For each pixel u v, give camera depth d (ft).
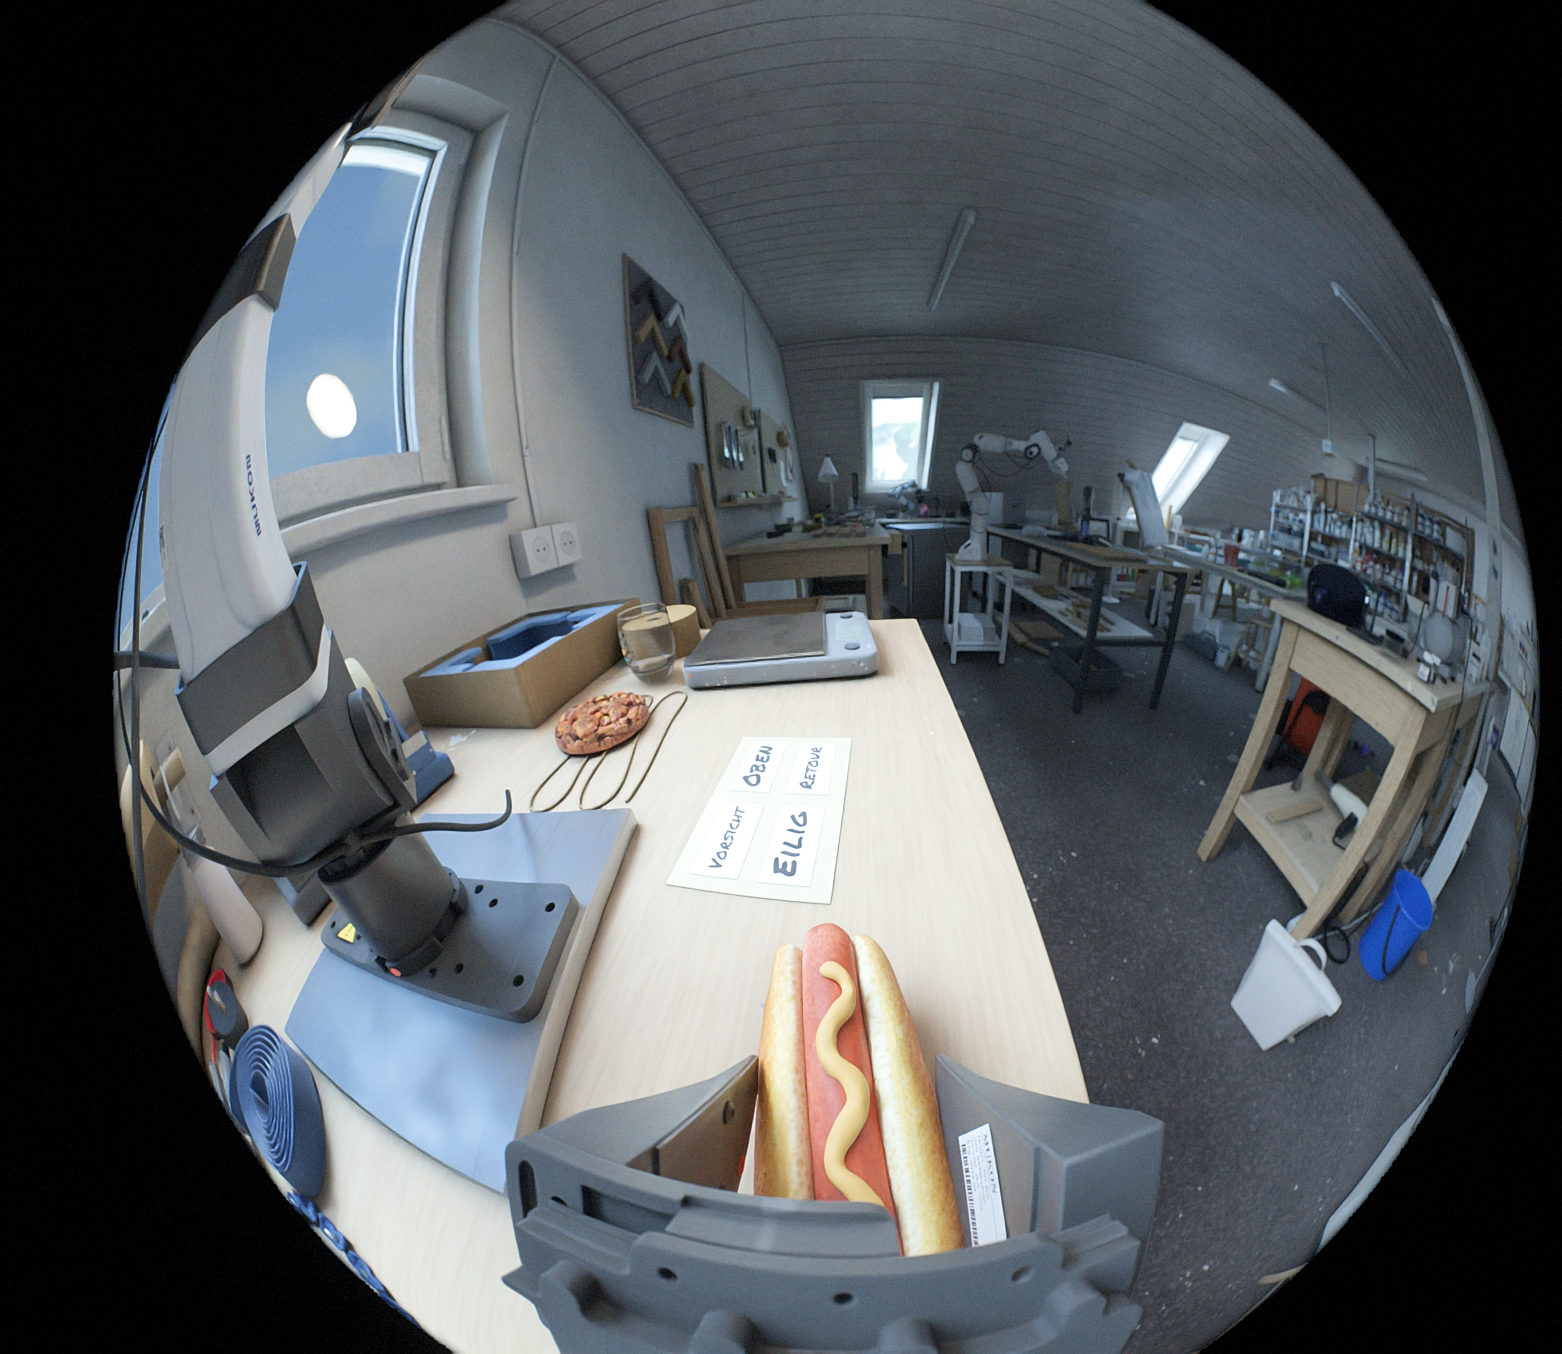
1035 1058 0.365
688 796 0.886
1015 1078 0.350
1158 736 5.542
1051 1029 0.392
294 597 0.184
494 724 1.238
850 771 0.933
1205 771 4.593
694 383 4.578
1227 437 9.872
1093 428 11.486
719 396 5.285
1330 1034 1.040
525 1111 0.274
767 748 1.034
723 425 5.242
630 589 3.440
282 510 0.637
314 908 0.412
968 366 10.242
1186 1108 1.428
